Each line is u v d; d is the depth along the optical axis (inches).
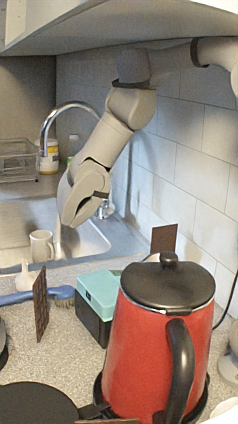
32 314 27.74
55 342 24.76
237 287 26.58
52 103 75.26
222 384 20.37
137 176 41.91
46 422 14.64
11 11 48.13
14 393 16.25
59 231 54.99
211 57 19.03
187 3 14.63
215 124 27.54
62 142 72.09
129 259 36.68
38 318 24.02
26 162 73.07
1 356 22.40
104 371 18.37
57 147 64.91
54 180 61.66
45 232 50.32
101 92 49.84
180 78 31.33
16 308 28.35
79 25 25.05
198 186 30.74
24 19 49.29
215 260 29.22
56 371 22.00
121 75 23.47
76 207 26.42
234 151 25.77
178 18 19.35
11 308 28.30
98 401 18.77
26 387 16.73
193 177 31.33
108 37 33.94
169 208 35.78
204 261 30.77
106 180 25.92
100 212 45.85
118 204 48.04
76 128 62.41
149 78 22.87
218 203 28.29
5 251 51.92
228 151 26.44
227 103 25.77
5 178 59.39
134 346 15.77
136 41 37.06
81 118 59.31
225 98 25.91
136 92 23.20
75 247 51.54
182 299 15.04
